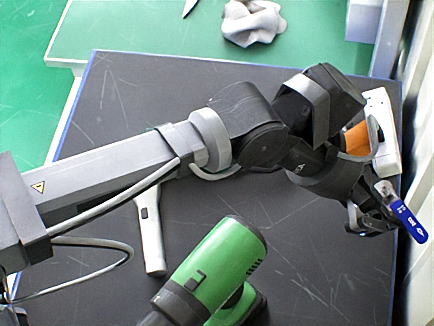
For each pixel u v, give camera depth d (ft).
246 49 4.158
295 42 4.164
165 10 4.407
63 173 1.501
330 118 1.813
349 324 2.568
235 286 2.045
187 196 2.953
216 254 2.021
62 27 4.405
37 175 1.484
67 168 1.512
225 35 4.138
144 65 3.392
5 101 7.484
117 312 2.673
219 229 2.084
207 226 2.865
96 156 1.550
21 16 8.264
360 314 2.588
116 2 4.493
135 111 3.233
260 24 4.104
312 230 2.816
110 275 2.768
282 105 1.810
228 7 4.175
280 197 2.916
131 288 2.729
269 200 2.912
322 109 1.731
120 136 3.158
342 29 4.202
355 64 4.033
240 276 2.037
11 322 2.078
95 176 1.512
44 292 2.122
